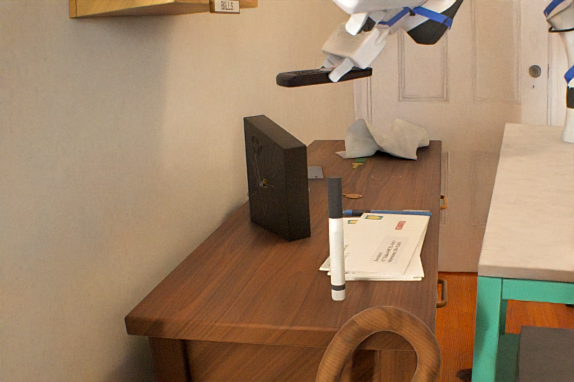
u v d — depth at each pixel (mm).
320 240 904
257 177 944
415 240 868
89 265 663
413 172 1293
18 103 514
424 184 1196
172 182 883
